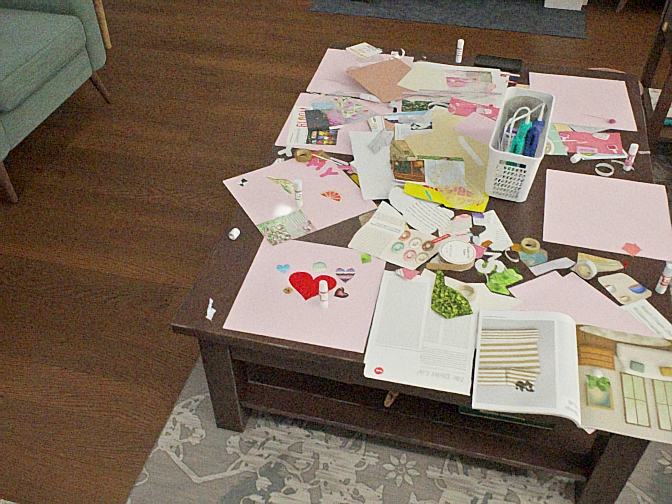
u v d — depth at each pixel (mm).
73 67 2677
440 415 1633
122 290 2142
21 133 2442
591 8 3711
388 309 1463
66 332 2015
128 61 3287
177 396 1844
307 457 1696
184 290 2141
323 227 1669
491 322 1423
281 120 2881
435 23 3575
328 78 2222
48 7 2659
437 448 1584
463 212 1710
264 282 1530
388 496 1619
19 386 1872
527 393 1275
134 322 2043
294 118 2039
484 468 1671
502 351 1361
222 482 1648
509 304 1474
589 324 1428
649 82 2735
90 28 2715
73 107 2971
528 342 1365
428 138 1938
